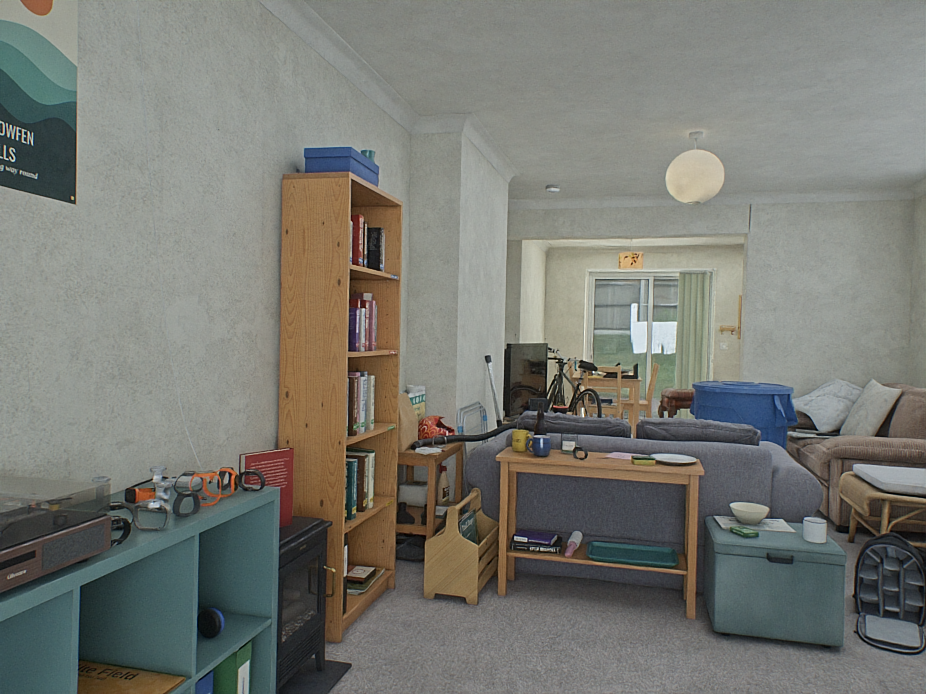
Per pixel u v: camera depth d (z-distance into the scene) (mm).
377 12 2795
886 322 5904
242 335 2506
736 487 3221
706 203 6227
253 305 2570
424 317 4197
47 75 1681
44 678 1309
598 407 6519
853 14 2745
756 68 3293
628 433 3474
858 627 2925
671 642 2755
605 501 3365
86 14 1794
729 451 3226
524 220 6639
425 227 4185
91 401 1837
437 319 4177
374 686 2361
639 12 2747
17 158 1607
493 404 5195
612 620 2948
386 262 3223
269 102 2643
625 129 4287
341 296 2652
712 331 8861
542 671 2491
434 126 4146
